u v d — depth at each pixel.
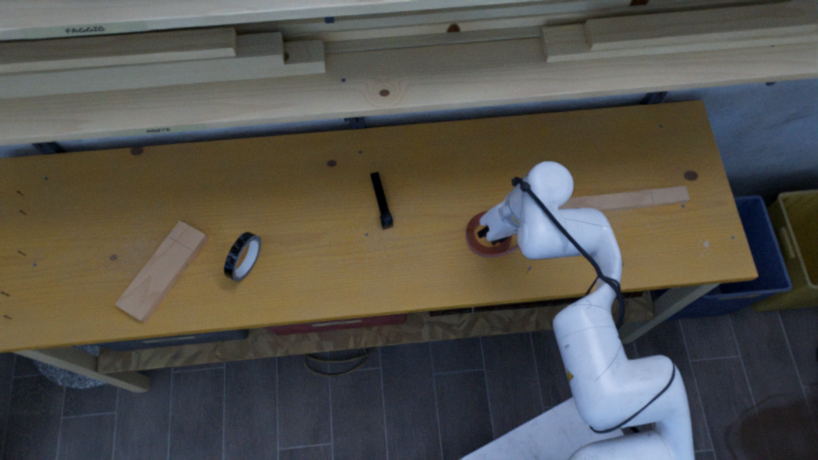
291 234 1.408
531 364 2.140
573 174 1.468
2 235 1.403
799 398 2.104
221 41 0.967
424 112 1.523
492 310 1.766
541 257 0.969
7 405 2.080
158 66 0.979
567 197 0.980
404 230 1.413
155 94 1.025
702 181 1.463
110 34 1.014
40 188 1.446
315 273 1.375
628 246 1.402
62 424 2.059
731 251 1.399
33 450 2.030
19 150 1.503
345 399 2.093
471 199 1.443
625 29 1.034
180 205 1.433
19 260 1.382
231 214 1.425
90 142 1.500
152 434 2.049
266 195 1.443
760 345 2.169
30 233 1.405
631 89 1.040
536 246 0.952
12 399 2.088
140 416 2.070
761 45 1.064
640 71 1.047
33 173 1.460
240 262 1.383
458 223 1.420
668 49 1.049
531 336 2.176
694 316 2.168
